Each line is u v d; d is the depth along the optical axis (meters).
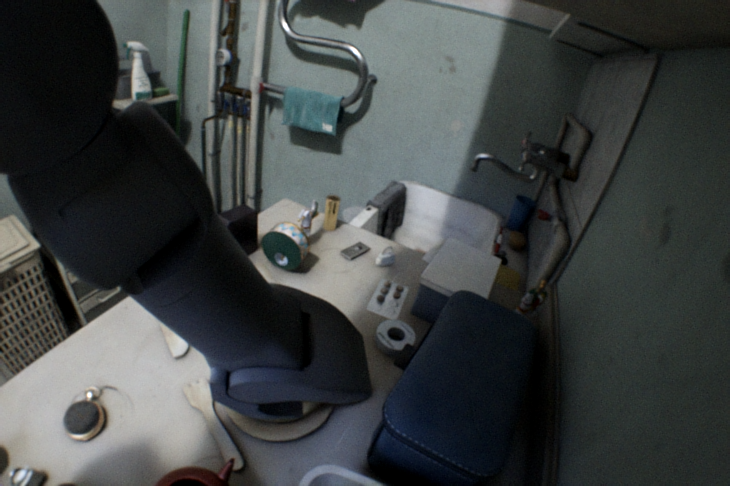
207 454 0.292
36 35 0.066
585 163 0.633
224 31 1.217
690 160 0.261
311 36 1.073
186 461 0.280
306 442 0.329
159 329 0.409
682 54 0.308
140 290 0.144
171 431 0.302
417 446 0.244
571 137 0.840
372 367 0.431
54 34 0.070
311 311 0.262
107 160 0.112
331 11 1.085
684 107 0.290
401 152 1.211
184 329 0.165
